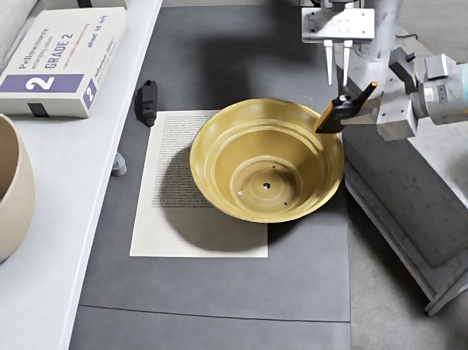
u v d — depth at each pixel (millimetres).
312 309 901
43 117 612
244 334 883
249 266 963
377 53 1525
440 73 710
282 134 1067
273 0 1492
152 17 724
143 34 696
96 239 1023
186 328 897
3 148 500
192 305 923
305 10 852
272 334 879
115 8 677
